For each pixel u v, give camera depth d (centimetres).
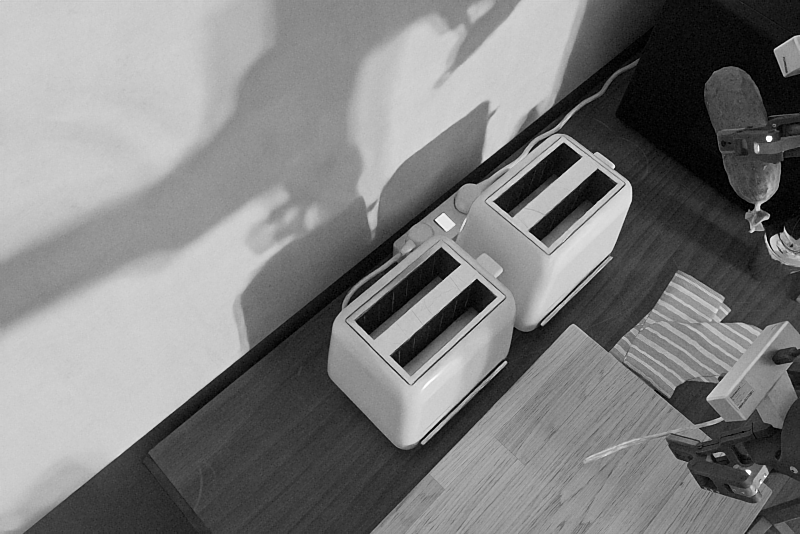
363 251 92.6
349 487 79.6
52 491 74.2
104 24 40.5
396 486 79.9
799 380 58.6
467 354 71.0
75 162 46.0
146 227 56.1
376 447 82.0
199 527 77.6
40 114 41.4
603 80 112.1
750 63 83.5
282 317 87.9
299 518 77.7
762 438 54.4
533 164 81.7
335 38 57.5
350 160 73.4
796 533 170.7
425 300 72.5
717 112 65.5
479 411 84.6
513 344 89.0
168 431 85.8
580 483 76.4
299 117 61.4
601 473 77.0
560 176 81.0
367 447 81.9
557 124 107.2
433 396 71.0
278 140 61.5
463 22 71.0
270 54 53.0
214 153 56.2
